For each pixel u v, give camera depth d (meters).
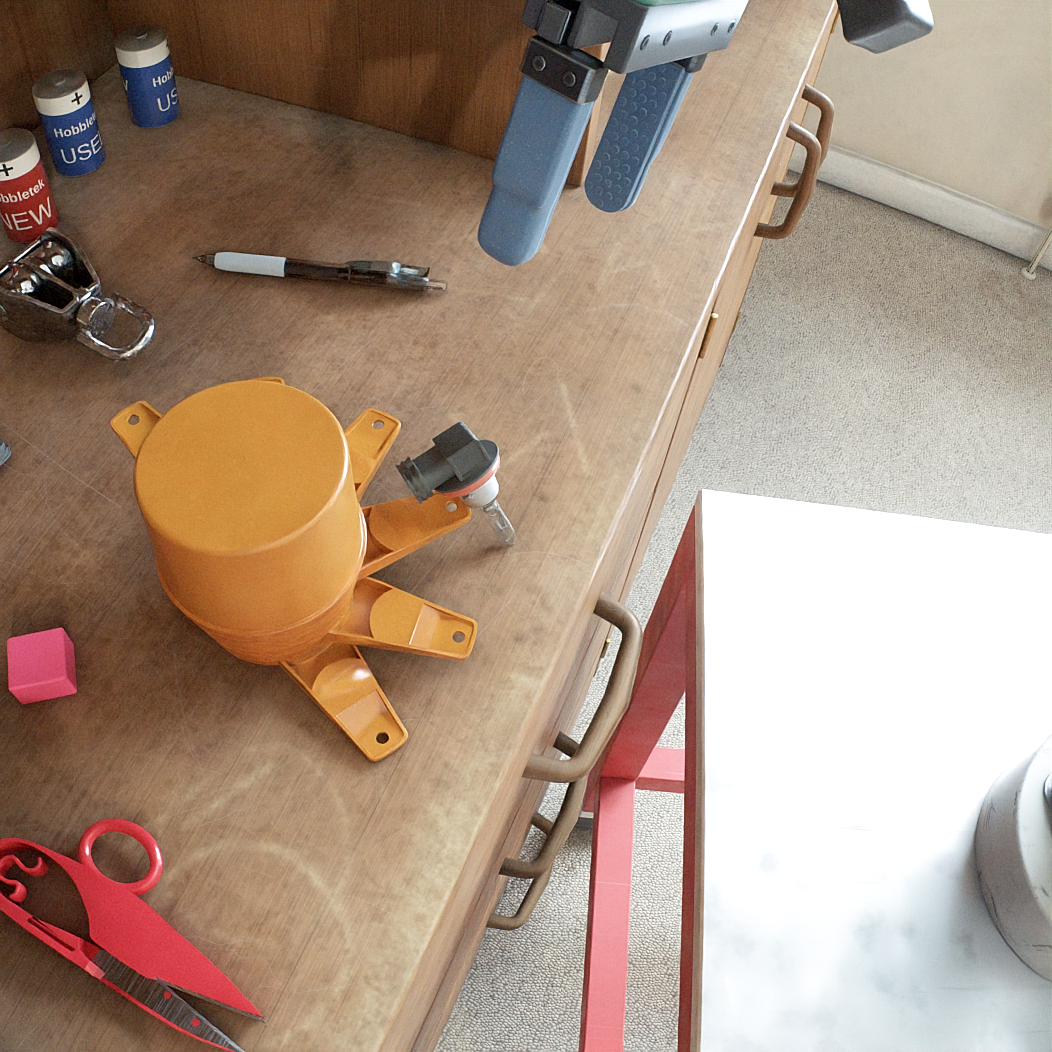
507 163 0.270
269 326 0.490
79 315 0.457
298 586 0.331
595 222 0.555
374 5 0.521
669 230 0.557
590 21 0.241
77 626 0.389
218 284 0.505
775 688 0.526
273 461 0.325
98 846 0.341
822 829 0.483
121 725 0.368
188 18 0.573
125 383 0.463
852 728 0.516
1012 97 1.543
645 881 1.076
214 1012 0.313
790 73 0.677
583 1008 0.821
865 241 1.743
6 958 0.314
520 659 0.399
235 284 0.505
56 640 0.369
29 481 0.427
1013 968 0.446
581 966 1.018
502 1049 0.963
